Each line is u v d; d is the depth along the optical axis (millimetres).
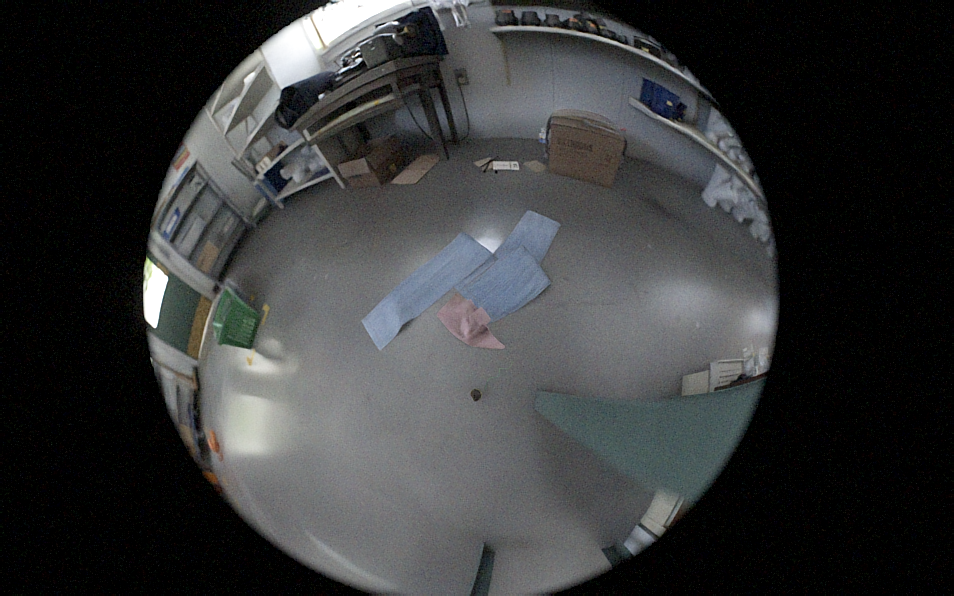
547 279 532
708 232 457
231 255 1516
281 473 368
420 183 925
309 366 583
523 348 487
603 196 665
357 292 683
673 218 543
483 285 589
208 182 817
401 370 523
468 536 255
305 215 1156
